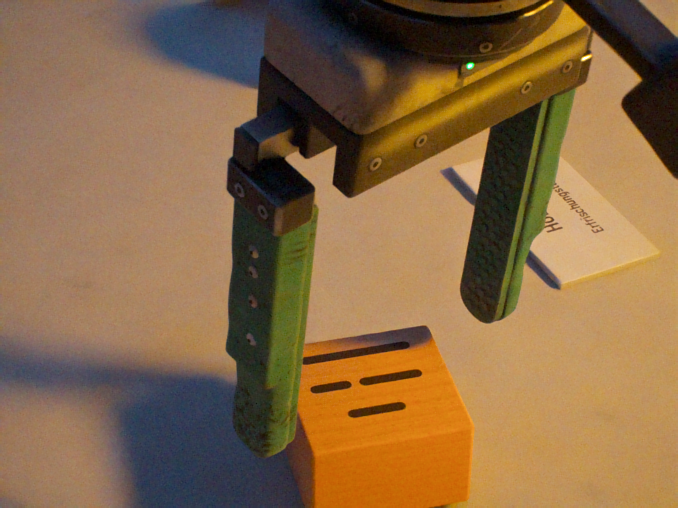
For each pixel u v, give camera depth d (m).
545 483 0.575
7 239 0.681
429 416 0.547
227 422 0.598
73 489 0.572
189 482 0.575
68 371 0.619
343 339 0.577
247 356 0.488
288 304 0.469
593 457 0.585
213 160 0.725
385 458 0.542
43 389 0.611
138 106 0.758
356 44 0.419
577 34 0.463
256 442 0.513
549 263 0.664
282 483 0.575
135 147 0.732
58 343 0.631
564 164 0.718
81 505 0.566
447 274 0.664
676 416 0.601
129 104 0.759
